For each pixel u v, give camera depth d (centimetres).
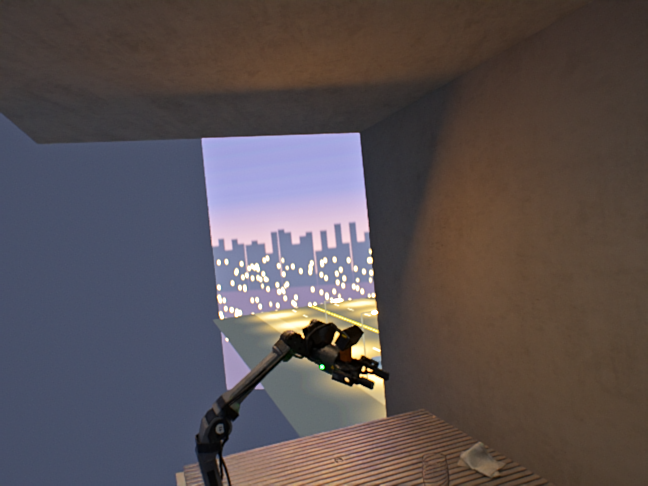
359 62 209.6
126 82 206.4
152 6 143.5
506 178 219.4
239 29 165.0
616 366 174.9
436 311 287.0
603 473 184.9
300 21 163.4
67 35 157.1
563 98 185.4
